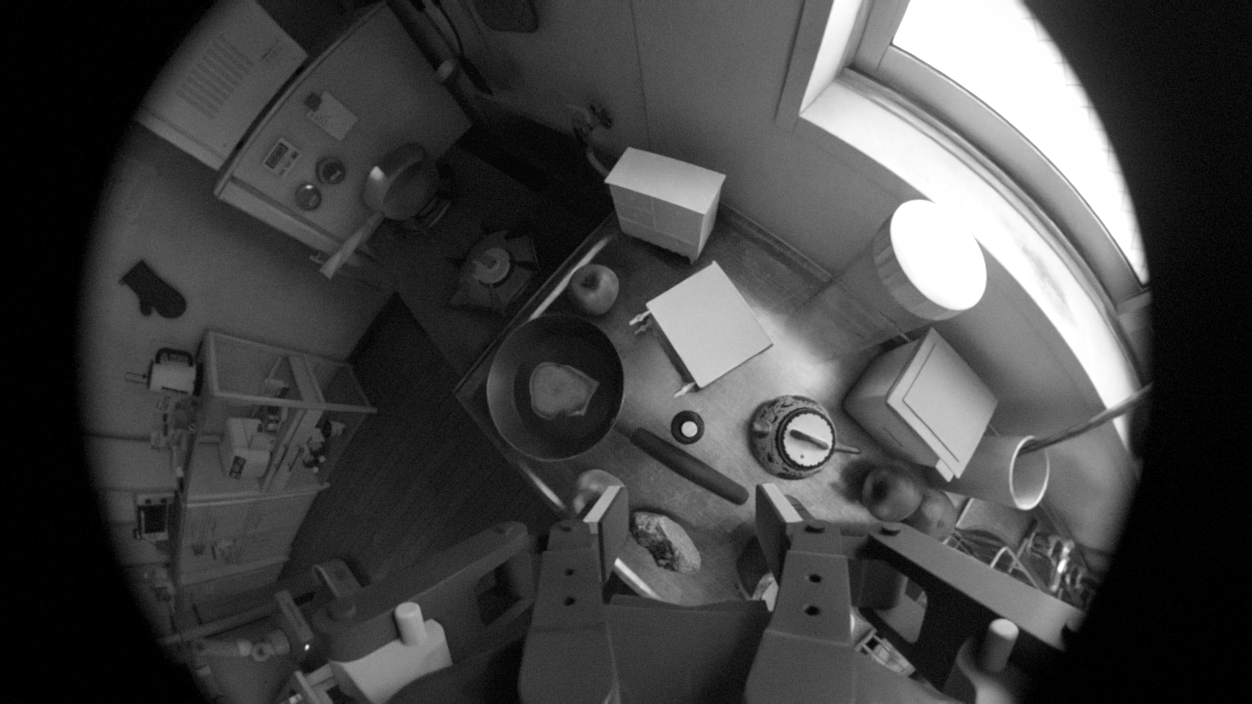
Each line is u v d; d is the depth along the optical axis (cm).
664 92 30.8
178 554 64.6
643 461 39.3
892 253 16.2
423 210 61.4
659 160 32.7
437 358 148.8
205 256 66.5
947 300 14.4
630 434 35.5
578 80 38.1
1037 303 14.2
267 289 96.7
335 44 37.0
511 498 126.4
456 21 38.8
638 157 33.3
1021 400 20.7
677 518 36.9
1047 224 14.0
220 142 31.2
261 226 81.1
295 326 118.0
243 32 21.0
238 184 39.6
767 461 32.8
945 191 17.8
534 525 122.1
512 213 57.5
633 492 38.7
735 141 30.4
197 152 28.1
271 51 28.2
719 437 38.1
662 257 44.6
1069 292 13.1
